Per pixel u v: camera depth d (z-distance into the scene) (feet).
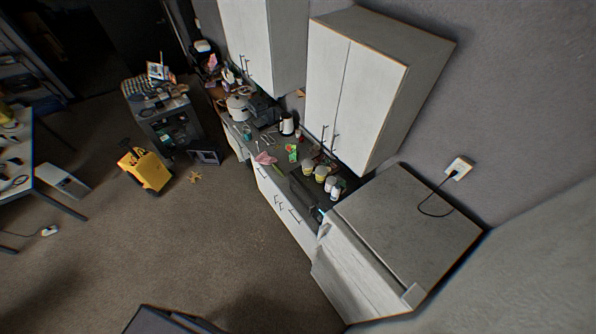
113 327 6.637
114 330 6.593
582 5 2.012
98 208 9.043
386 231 3.618
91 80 14.856
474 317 1.865
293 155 6.767
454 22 2.813
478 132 3.175
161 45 13.647
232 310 6.915
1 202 6.649
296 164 6.777
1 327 6.631
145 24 12.587
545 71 2.378
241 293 7.203
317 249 4.728
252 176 10.093
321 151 7.085
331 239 4.132
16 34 10.431
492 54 2.660
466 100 3.110
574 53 2.170
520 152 2.886
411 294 3.029
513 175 3.072
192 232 8.449
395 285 3.142
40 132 11.744
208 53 10.606
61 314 6.831
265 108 7.103
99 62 16.341
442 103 3.393
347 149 4.194
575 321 1.134
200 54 10.425
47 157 10.689
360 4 3.732
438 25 2.967
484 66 2.773
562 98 2.369
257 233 8.444
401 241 3.519
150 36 13.068
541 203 2.933
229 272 7.589
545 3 2.171
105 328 6.622
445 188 4.053
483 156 3.271
